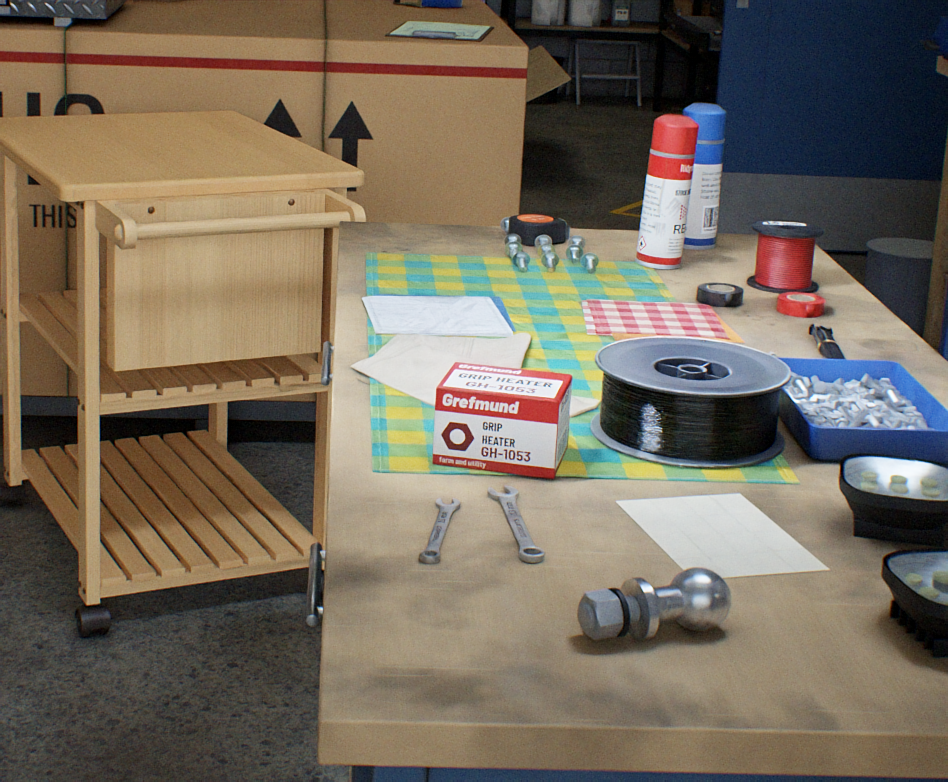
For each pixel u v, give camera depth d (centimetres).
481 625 134.7
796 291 239.9
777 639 134.4
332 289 325.2
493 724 119.9
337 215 303.9
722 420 170.0
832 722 121.8
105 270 407.3
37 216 403.3
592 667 128.6
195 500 358.2
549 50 1034.7
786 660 130.9
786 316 228.2
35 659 311.5
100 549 331.5
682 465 170.1
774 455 173.7
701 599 132.8
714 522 157.0
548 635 133.5
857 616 139.0
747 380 173.8
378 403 186.3
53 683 303.0
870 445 173.2
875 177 646.3
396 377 193.9
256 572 333.0
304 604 338.1
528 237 261.6
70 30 394.2
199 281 308.0
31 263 406.1
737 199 648.7
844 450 173.3
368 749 120.0
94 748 282.2
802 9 631.2
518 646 131.4
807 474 170.4
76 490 360.4
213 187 309.0
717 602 133.0
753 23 632.6
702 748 120.6
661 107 1006.0
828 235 651.8
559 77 752.4
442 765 120.5
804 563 148.8
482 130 403.4
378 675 126.0
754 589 143.3
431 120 402.3
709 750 120.7
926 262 533.7
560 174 789.3
